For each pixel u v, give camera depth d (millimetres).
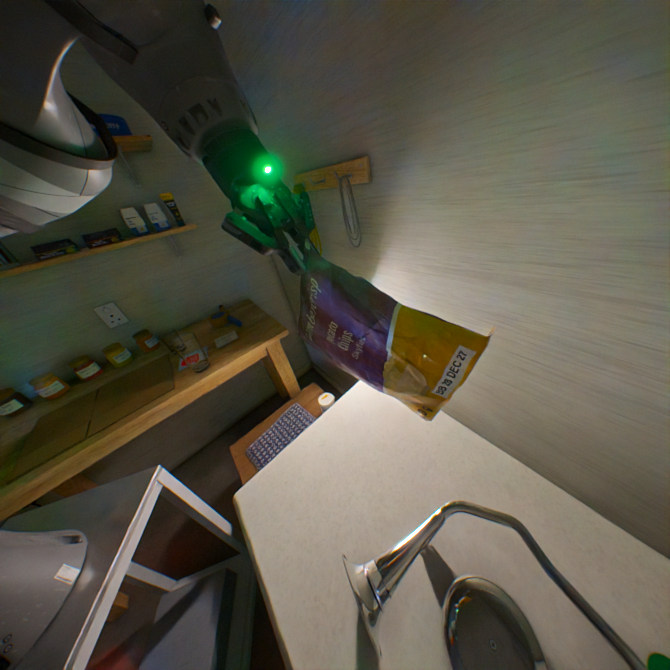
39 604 416
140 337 1118
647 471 471
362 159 619
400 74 474
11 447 782
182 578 1045
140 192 1070
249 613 841
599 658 309
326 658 345
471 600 340
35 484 671
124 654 891
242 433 1627
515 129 384
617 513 561
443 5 380
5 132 194
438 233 574
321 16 542
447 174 495
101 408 859
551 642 324
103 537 519
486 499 468
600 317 414
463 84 407
